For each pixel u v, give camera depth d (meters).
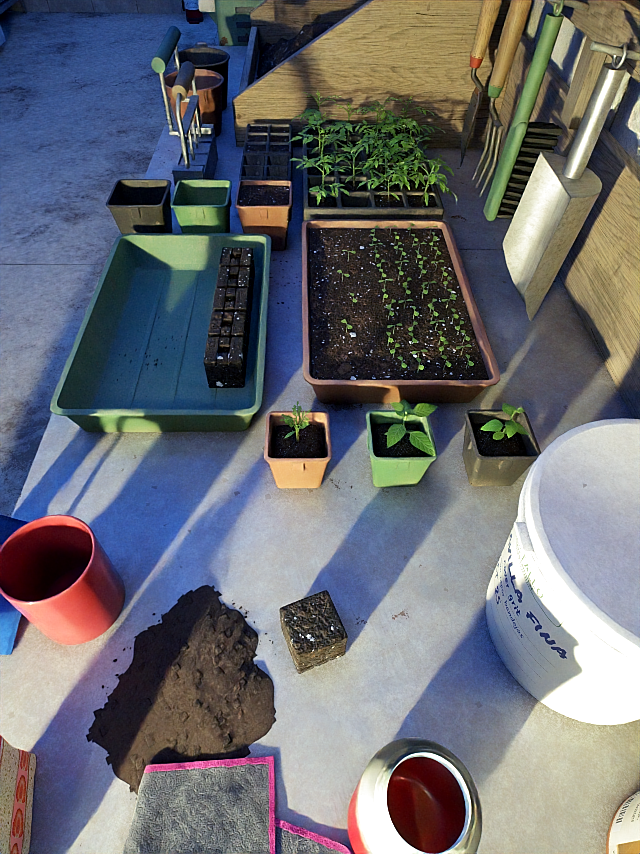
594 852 0.406
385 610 0.522
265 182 0.900
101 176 2.935
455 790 0.340
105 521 0.579
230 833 0.406
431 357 0.686
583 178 0.632
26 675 0.479
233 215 0.989
